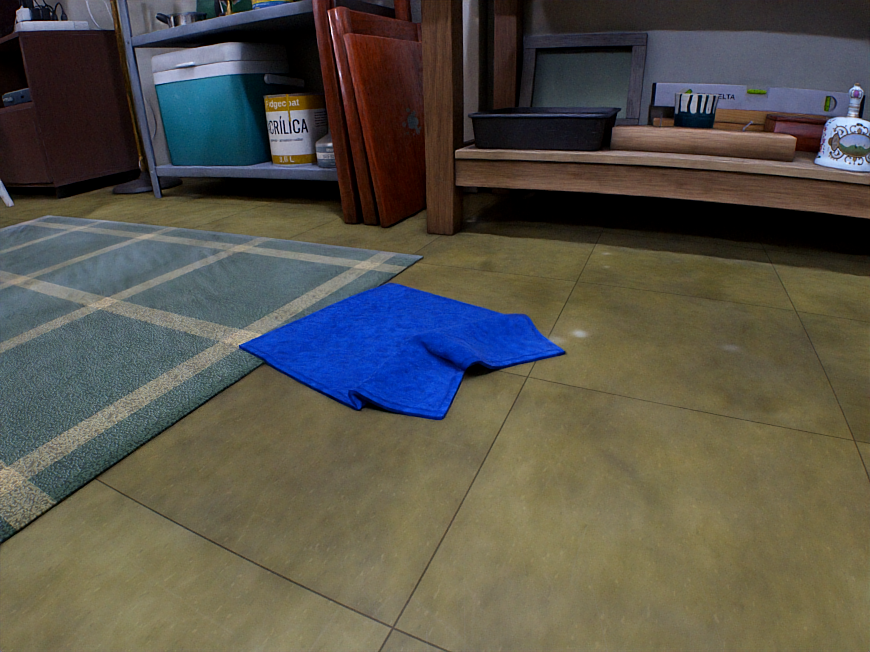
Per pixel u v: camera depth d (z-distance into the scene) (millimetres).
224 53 1297
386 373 505
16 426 459
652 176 817
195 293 770
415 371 518
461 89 936
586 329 610
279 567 318
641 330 601
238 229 1147
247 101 1367
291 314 680
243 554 327
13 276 908
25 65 1523
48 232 1237
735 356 533
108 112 1834
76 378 543
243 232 1119
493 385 505
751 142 767
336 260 891
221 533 344
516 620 277
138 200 1586
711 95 855
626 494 362
